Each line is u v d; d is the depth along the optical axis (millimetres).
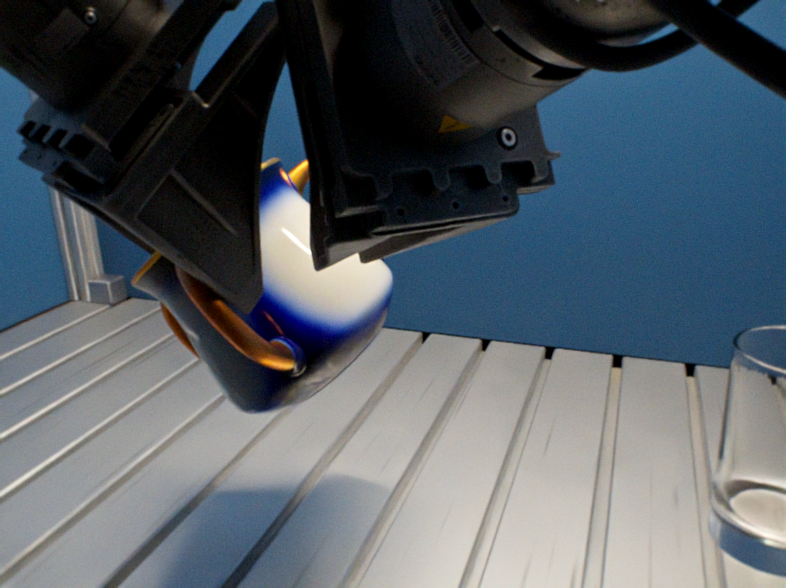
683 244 561
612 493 422
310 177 266
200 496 438
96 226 768
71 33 223
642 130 543
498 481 439
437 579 357
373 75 192
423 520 402
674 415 509
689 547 376
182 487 438
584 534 388
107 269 783
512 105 180
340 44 197
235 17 629
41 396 560
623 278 586
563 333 621
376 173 197
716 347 579
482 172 216
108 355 634
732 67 508
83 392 576
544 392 548
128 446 485
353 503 419
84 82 234
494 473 445
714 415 508
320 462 464
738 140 522
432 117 191
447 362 604
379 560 371
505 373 581
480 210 219
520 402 533
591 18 139
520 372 582
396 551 378
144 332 684
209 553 380
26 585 360
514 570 362
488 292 633
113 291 760
